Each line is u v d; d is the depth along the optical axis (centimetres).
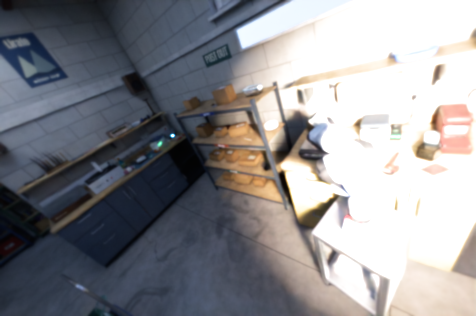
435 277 126.4
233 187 269.2
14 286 281.8
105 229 235.5
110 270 238.6
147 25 230.8
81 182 259.1
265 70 176.9
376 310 107.8
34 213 372.9
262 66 176.2
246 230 214.6
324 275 136.2
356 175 65.5
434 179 93.5
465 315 108.6
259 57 172.5
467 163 94.3
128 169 257.9
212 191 302.9
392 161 110.7
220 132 224.6
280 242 187.4
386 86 121.4
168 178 298.5
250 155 233.5
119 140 296.5
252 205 244.3
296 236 186.6
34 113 222.1
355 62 133.3
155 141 311.7
